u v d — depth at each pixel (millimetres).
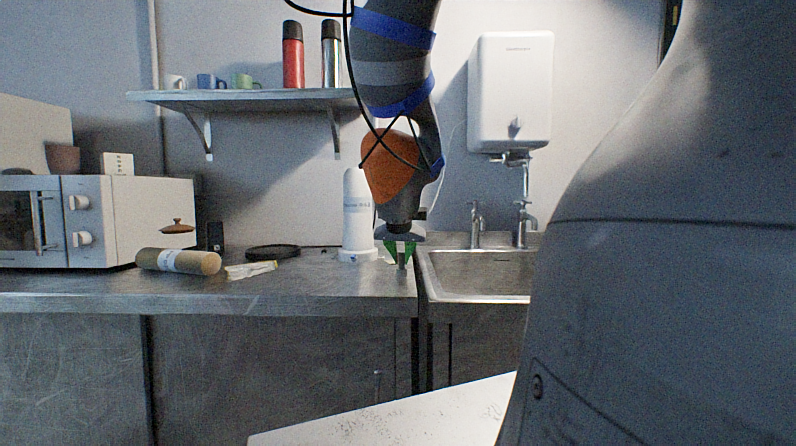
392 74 450
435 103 1199
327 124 1223
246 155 1246
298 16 1193
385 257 1005
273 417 729
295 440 230
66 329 708
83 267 820
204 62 1222
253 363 720
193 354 724
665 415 53
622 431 60
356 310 639
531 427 90
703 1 117
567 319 78
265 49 1208
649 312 57
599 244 71
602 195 77
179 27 1215
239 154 1247
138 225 911
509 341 617
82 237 789
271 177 1249
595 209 77
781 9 84
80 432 728
